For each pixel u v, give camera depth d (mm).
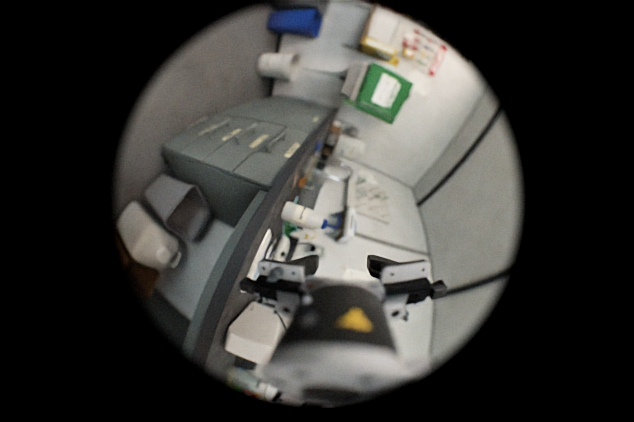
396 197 1530
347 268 857
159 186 410
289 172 407
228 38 348
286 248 626
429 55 497
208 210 666
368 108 1037
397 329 588
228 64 530
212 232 758
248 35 448
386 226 1189
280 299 77
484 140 573
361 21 468
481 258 478
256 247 283
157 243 314
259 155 459
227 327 168
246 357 132
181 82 315
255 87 985
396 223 1249
